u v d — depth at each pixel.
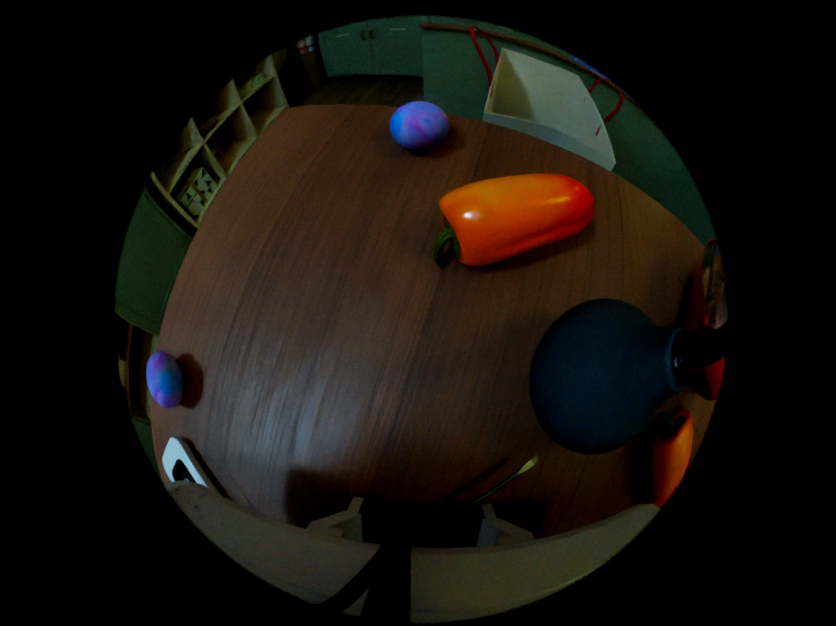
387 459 0.137
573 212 0.123
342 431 0.140
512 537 0.088
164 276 0.958
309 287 0.158
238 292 0.158
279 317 0.154
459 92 0.463
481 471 0.134
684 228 0.167
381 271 0.159
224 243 0.167
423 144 0.160
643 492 0.121
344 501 0.131
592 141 0.266
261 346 0.151
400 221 0.165
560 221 0.125
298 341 0.151
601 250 0.160
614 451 0.132
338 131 0.187
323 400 0.144
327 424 0.141
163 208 0.913
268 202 0.173
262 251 0.164
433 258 0.160
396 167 0.175
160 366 0.117
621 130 0.365
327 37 0.910
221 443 0.137
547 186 0.121
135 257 0.676
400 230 0.164
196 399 0.143
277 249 0.164
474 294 0.155
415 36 0.959
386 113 0.190
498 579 0.054
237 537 0.055
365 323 0.152
